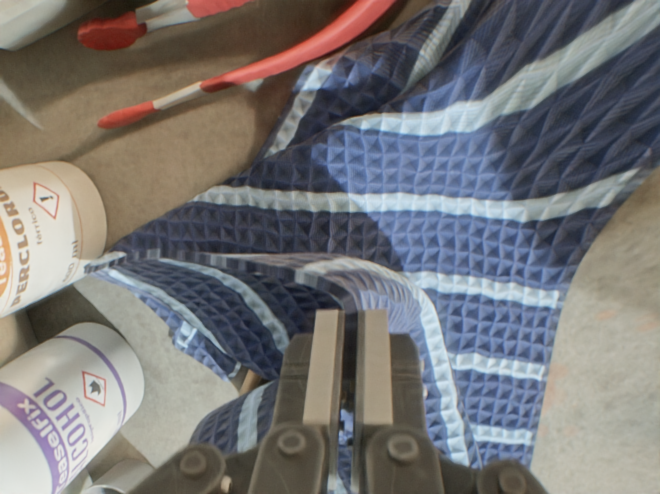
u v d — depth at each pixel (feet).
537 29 0.457
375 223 0.625
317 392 0.302
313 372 0.314
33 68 0.693
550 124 0.498
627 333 0.601
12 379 0.700
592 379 0.640
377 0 0.473
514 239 0.578
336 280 0.376
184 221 0.733
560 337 0.629
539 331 0.628
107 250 0.838
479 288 0.640
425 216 0.608
